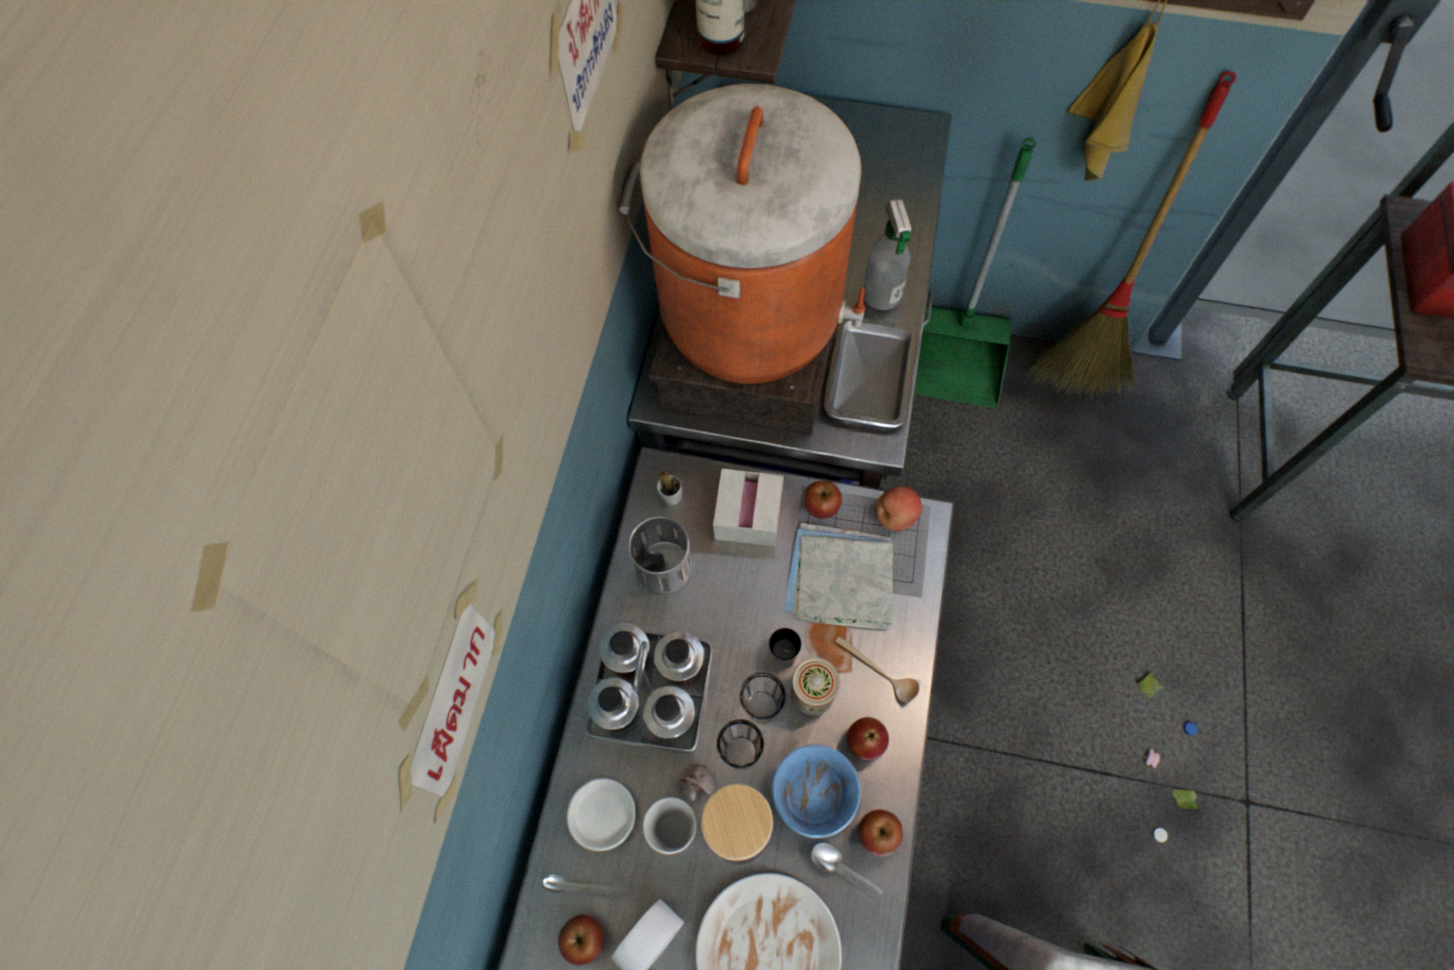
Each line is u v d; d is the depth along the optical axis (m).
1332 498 2.526
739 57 1.503
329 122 0.665
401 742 0.987
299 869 0.814
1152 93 1.935
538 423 1.255
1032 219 2.332
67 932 0.549
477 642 1.163
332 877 0.880
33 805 0.506
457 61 0.841
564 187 1.190
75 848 0.543
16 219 0.435
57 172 0.452
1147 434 2.619
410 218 0.807
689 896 1.466
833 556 1.684
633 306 1.669
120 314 0.507
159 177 0.517
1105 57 1.884
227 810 0.690
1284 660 2.342
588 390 1.472
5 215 0.429
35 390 0.461
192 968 0.681
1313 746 2.253
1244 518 2.506
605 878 1.479
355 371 0.762
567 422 1.389
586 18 1.153
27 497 0.468
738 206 1.286
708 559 1.703
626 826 1.506
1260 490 2.365
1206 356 2.723
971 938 1.833
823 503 1.673
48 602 0.493
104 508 0.520
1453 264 1.740
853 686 1.600
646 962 1.335
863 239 1.928
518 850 1.540
